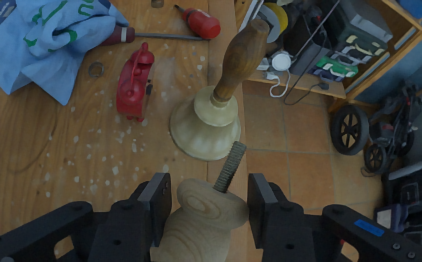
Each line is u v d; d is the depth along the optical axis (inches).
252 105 52.89
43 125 9.42
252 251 40.91
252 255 40.60
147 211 3.42
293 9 38.64
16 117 9.18
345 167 52.21
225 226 3.78
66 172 8.96
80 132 9.74
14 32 8.97
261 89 55.13
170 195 4.85
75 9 7.76
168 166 10.04
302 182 48.33
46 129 9.40
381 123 46.33
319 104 57.57
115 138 10.00
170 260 3.66
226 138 10.08
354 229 2.29
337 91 49.39
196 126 9.40
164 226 4.10
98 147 9.69
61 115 9.81
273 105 54.12
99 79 10.88
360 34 33.45
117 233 2.13
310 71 48.17
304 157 50.72
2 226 7.12
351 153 46.65
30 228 2.18
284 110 54.27
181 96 11.41
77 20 8.16
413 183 41.65
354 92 47.21
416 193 40.01
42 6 7.69
